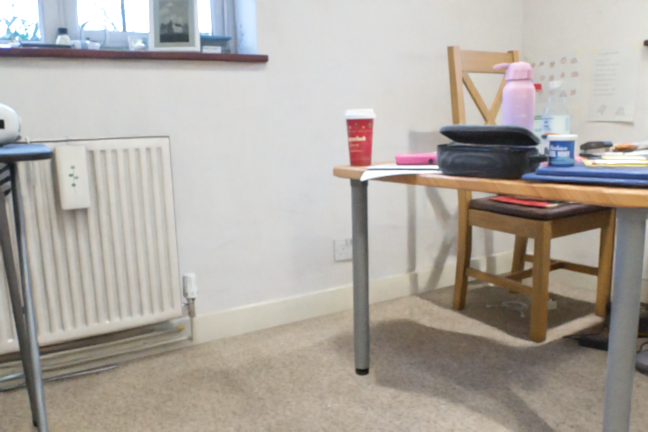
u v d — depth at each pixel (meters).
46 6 1.775
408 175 1.379
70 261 1.635
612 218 2.059
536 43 2.581
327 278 2.254
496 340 1.946
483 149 1.195
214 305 2.016
